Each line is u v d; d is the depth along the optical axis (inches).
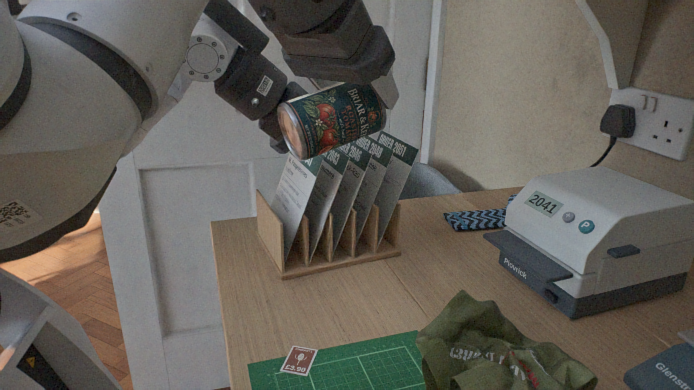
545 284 21.77
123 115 8.81
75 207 9.28
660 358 17.08
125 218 51.38
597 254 19.61
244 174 53.65
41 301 24.64
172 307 57.29
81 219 10.00
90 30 8.29
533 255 21.43
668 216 20.40
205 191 53.14
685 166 26.95
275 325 20.14
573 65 34.03
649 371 16.82
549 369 16.42
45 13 8.24
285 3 15.14
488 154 45.03
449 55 49.93
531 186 23.36
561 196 21.82
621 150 30.90
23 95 7.04
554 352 17.46
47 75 7.59
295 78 50.85
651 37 28.14
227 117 50.41
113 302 80.64
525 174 40.22
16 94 6.85
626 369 18.12
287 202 24.97
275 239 23.59
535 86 37.99
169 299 56.79
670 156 27.37
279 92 27.64
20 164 7.34
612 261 20.11
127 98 8.84
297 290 22.56
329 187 23.87
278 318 20.58
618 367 18.21
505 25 40.77
